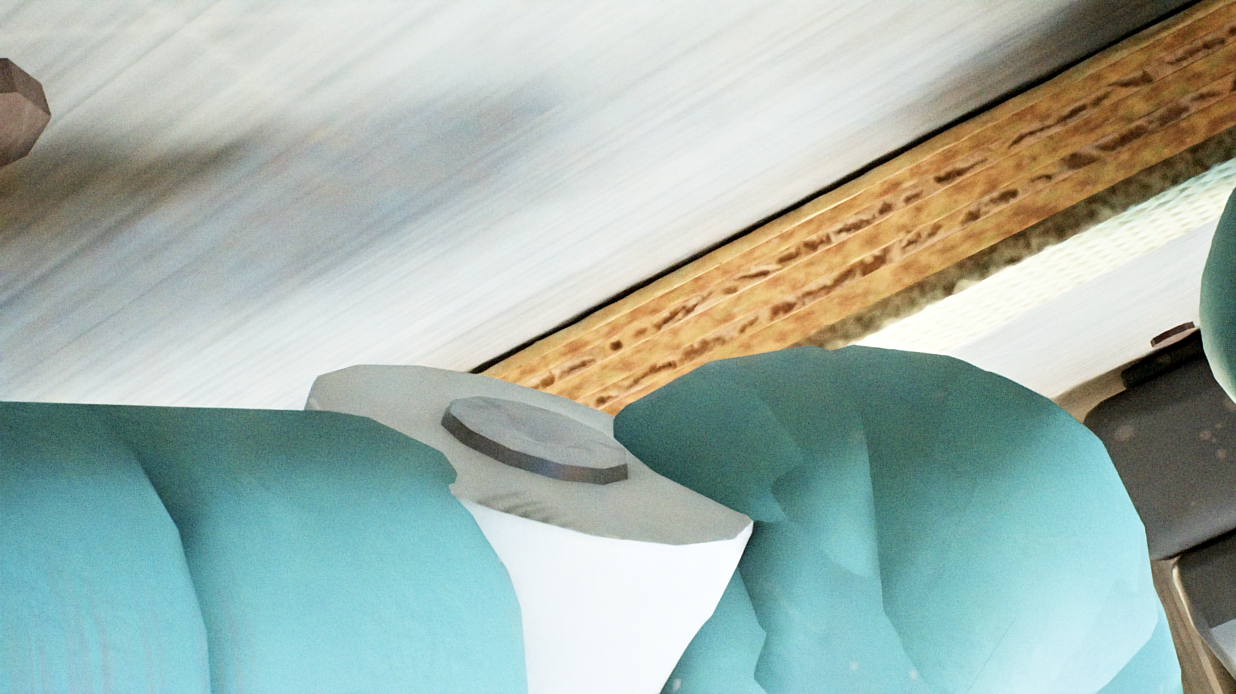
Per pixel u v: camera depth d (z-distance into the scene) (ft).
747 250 0.364
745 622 0.193
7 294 0.246
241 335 0.305
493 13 0.223
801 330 0.358
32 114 0.189
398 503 0.169
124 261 0.252
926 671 0.198
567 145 0.279
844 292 0.355
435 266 0.311
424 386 0.210
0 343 0.263
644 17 0.242
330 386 0.198
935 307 0.350
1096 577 0.203
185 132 0.220
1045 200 0.339
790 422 0.208
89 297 0.260
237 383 0.331
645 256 0.357
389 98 0.235
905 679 0.197
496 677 0.170
